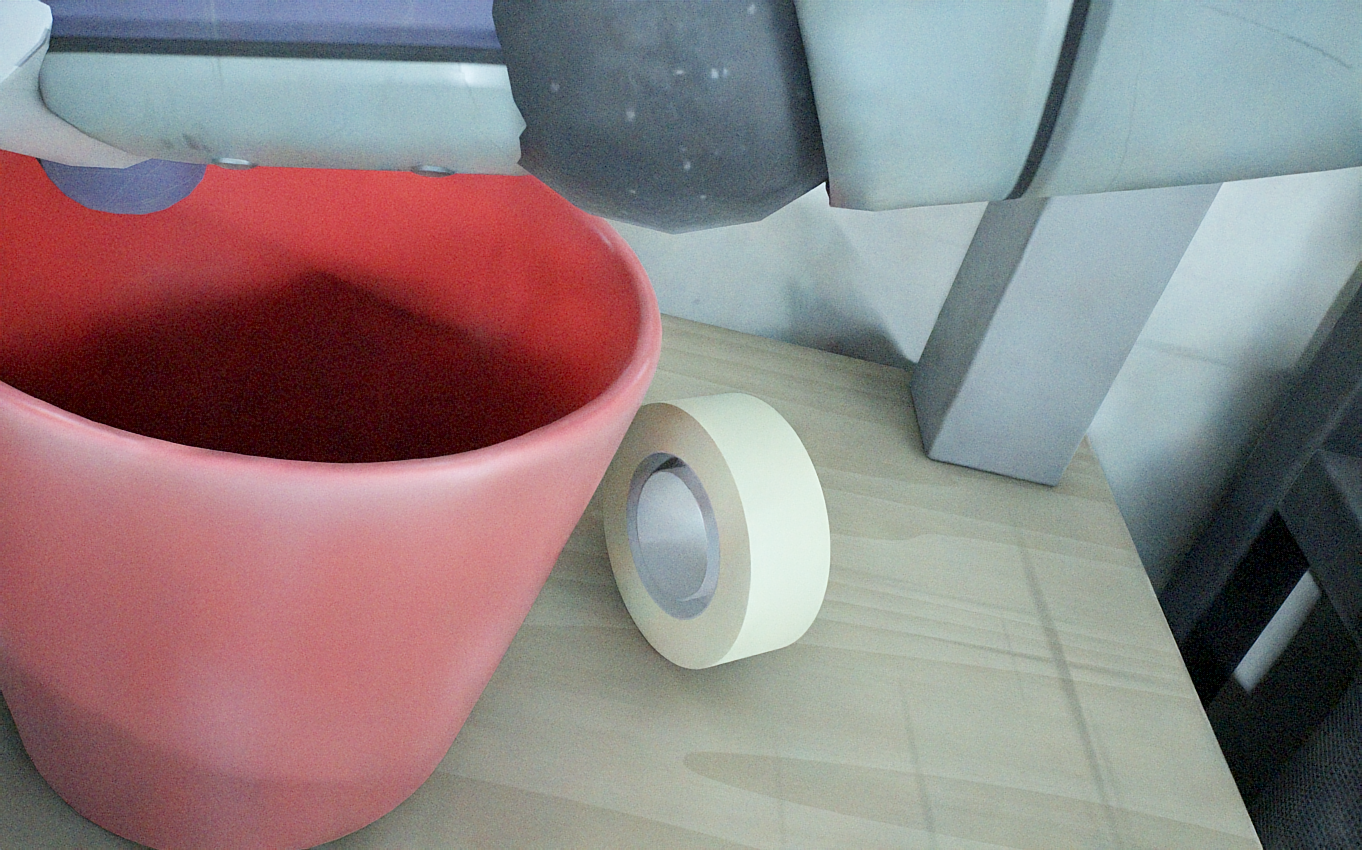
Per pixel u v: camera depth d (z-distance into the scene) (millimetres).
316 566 154
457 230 230
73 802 202
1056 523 349
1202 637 428
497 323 231
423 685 185
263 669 167
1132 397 424
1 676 189
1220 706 505
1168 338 411
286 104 57
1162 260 321
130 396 232
